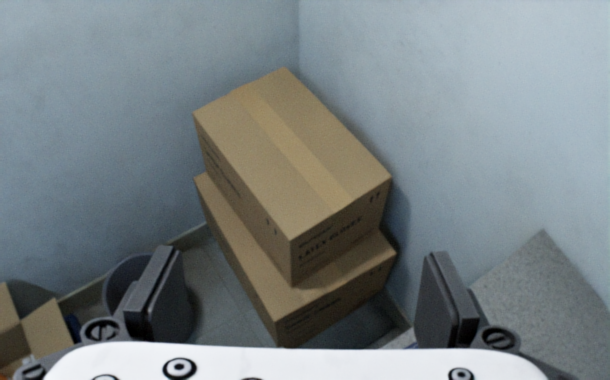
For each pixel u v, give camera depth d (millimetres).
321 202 970
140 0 895
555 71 582
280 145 1043
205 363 86
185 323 162
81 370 83
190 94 1173
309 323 1249
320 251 1064
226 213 1237
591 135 573
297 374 84
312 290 1130
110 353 87
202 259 1671
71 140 1059
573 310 650
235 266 1292
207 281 1629
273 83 1139
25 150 995
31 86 888
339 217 989
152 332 125
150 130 1187
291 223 947
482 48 690
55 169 1091
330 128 1067
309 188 987
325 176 1001
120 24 911
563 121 610
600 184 593
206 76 1158
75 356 86
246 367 85
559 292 667
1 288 1207
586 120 570
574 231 680
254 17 1097
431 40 788
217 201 1256
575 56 538
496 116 736
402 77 920
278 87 1132
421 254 1194
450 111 839
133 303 124
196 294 1605
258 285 1137
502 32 636
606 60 495
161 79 1085
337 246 1105
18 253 1216
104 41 919
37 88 901
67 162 1099
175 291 149
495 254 907
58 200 1171
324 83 1230
